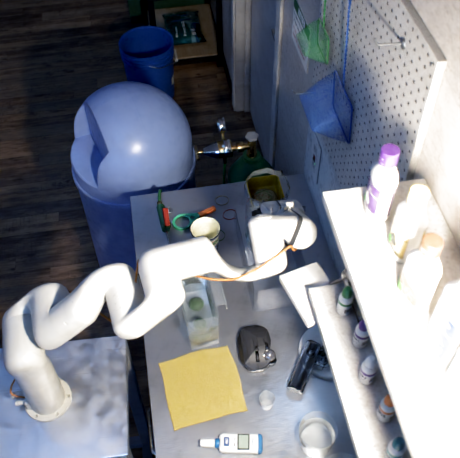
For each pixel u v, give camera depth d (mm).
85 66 4131
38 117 3833
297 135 2318
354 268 1130
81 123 2479
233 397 1749
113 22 4432
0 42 4308
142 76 3684
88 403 1787
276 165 2797
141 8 4349
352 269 1129
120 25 4408
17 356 1535
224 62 4034
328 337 1409
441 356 985
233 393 1756
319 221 2133
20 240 3254
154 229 2122
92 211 2506
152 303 1402
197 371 1799
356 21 1480
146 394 2726
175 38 4063
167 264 1434
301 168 2327
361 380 1331
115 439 1723
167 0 4336
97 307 1497
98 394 1804
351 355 1381
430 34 1152
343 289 1395
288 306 1930
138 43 3827
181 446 1670
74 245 3229
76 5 4569
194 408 1730
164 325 1896
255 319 1903
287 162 2557
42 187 3479
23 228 3303
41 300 1548
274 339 1861
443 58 1108
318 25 1738
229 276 1486
